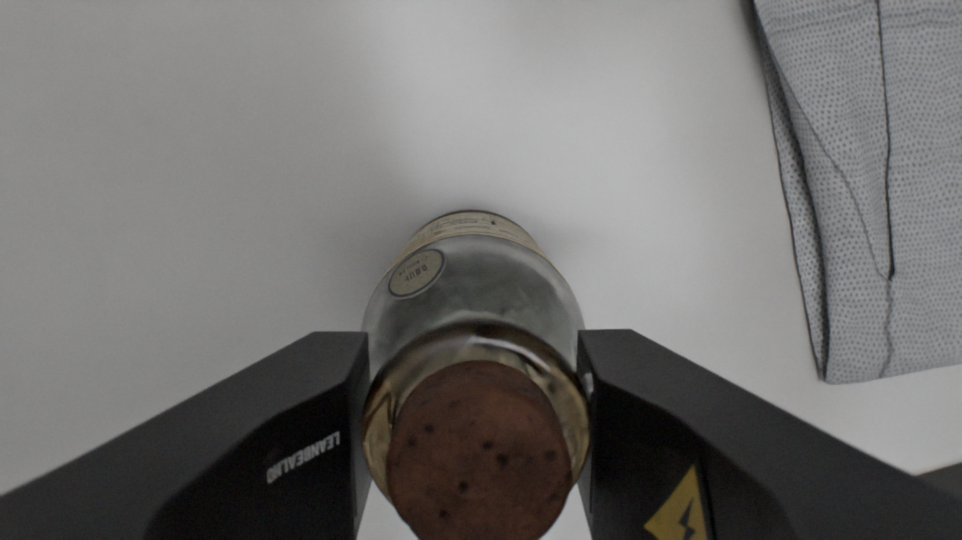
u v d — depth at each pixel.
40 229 0.203
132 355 0.210
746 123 0.208
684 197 0.210
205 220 0.205
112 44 0.197
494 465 0.082
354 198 0.206
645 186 0.209
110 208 0.203
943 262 0.207
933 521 0.060
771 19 0.194
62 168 0.201
